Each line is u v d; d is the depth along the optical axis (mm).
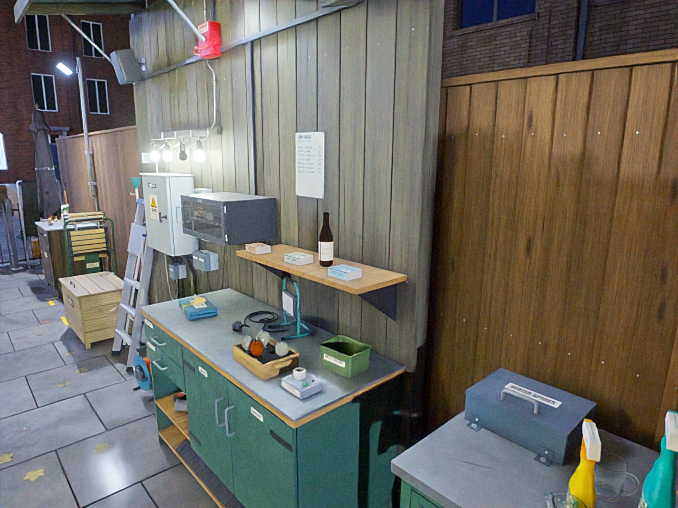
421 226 1637
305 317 2253
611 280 1293
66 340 4099
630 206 1230
